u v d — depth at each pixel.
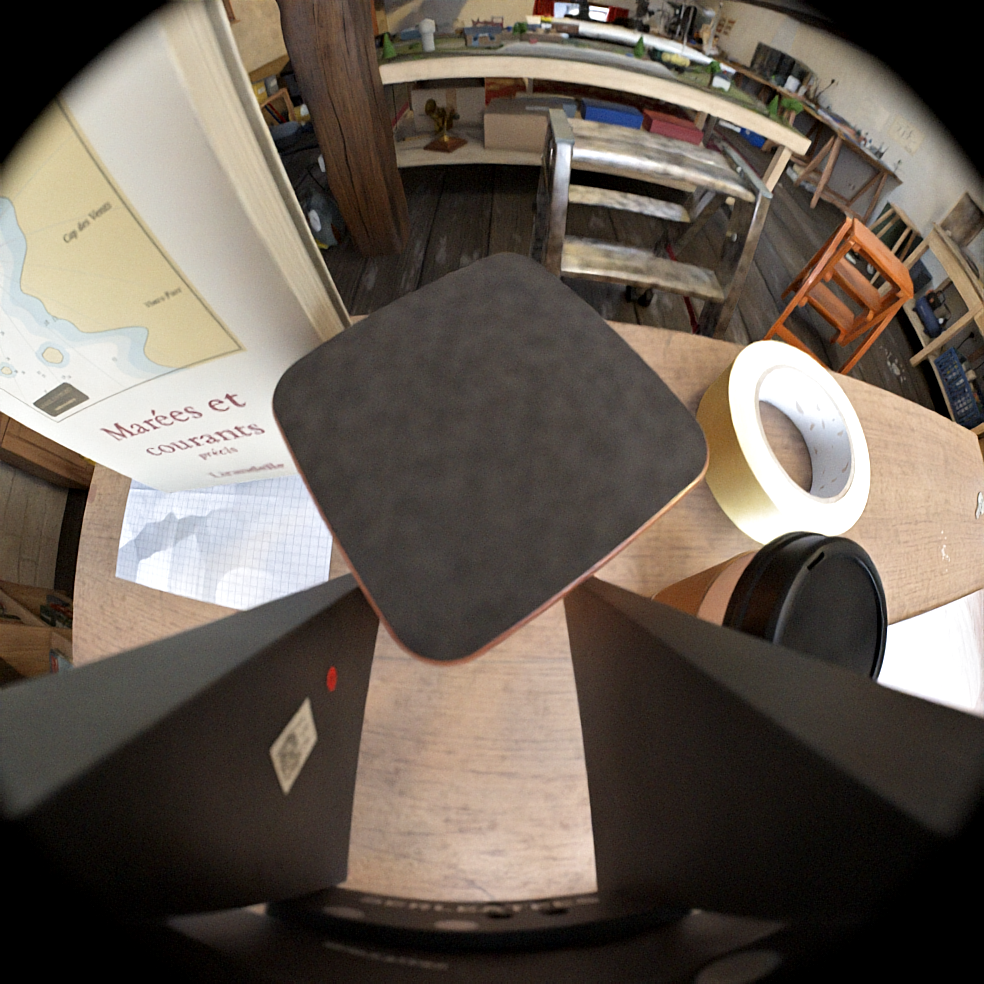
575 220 1.414
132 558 0.176
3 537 0.672
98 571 0.174
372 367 0.080
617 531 0.070
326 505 0.072
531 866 0.132
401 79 0.732
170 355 0.081
